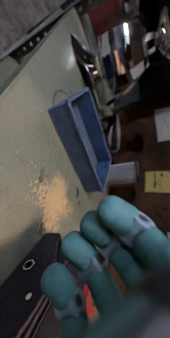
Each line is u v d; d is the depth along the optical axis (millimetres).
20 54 614
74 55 408
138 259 75
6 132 180
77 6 471
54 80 296
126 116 726
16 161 188
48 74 280
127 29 341
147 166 522
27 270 153
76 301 74
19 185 187
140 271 70
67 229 271
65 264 159
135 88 858
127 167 410
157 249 62
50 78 284
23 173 196
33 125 225
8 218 168
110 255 80
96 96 495
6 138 179
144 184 490
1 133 174
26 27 1469
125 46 343
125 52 350
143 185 490
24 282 138
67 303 72
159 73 833
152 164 518
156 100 686
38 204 213
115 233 84
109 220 73
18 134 196
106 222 74
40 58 263
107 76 394
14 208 177
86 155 288
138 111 706
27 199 196
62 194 271
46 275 76
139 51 351
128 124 687
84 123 391
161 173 484
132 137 631
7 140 180
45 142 246
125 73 382
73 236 87
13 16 1327
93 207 393
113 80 405
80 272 85
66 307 72
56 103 292
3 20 1217
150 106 688
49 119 264
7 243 163
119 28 345
